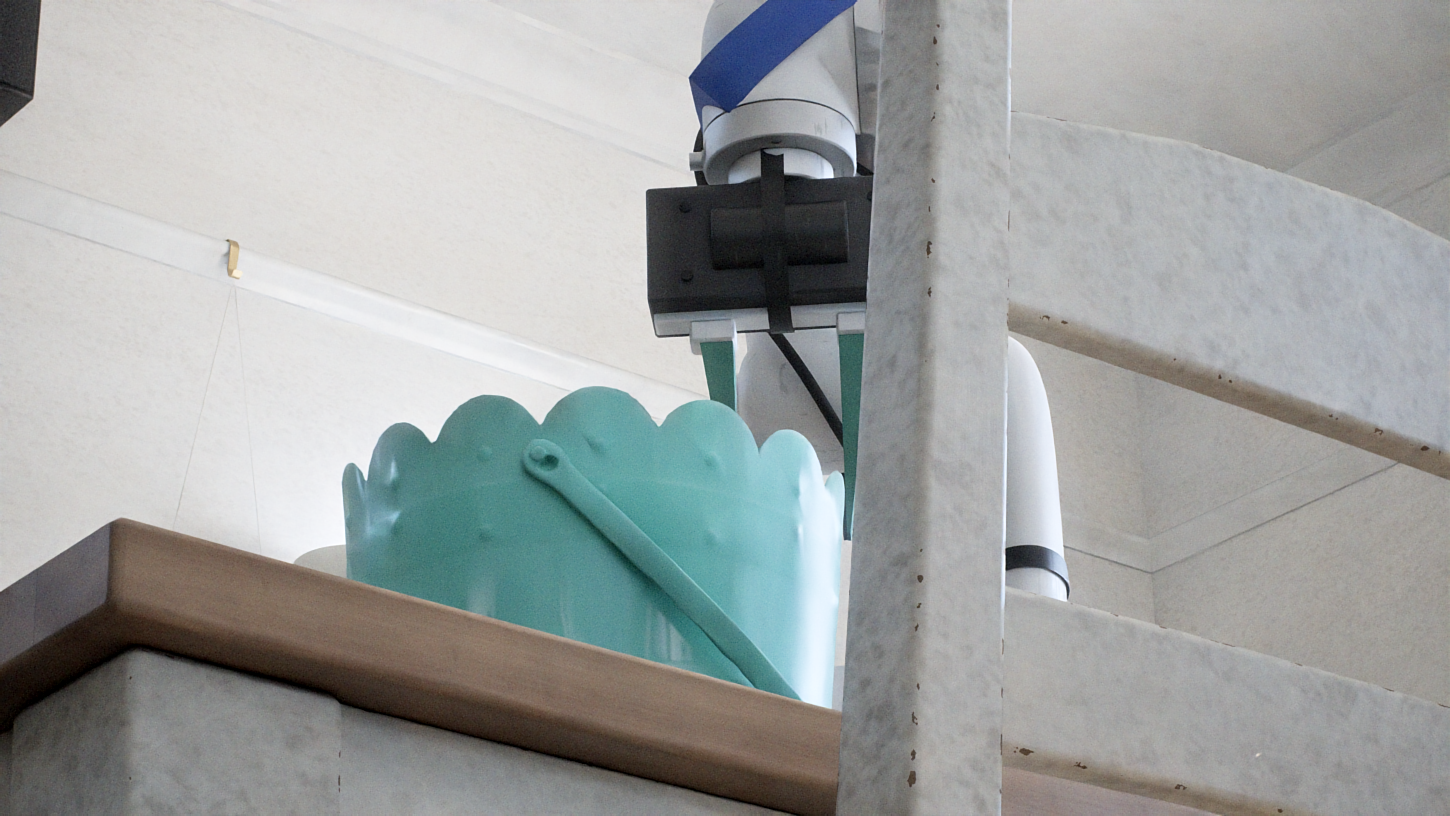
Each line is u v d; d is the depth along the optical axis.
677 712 1.100
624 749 1.091
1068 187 1.006
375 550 1.235
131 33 4.314
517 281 4.584
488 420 1.214
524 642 1.069
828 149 1.765
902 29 0.993
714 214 1.738
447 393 4.439
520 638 1.069
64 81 4.221
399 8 4.556
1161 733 0.975
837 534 1.276
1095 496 5.171
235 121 4.372
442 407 4.425
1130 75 4.814
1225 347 1.029
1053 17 4.671
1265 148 5.008
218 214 4.303
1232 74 4.817
